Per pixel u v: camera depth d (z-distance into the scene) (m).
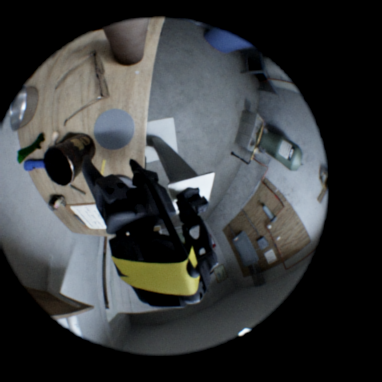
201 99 0.755
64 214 0.332
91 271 0.506
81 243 0.532
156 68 0.474
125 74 0.104
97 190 0.066
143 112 0.178
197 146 1.165
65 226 0.399
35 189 0.191
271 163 0.831
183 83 0.620
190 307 0.813
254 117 0.656
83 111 0.135
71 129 0.150
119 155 0.235
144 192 0.078
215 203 2.211
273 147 0.567
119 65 0.082
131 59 0.066
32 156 0.122
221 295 0.903
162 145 0.717
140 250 0.050
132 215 0.058
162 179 1.416
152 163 1.222
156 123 0.900
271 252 0.584
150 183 0.076
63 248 0.312
